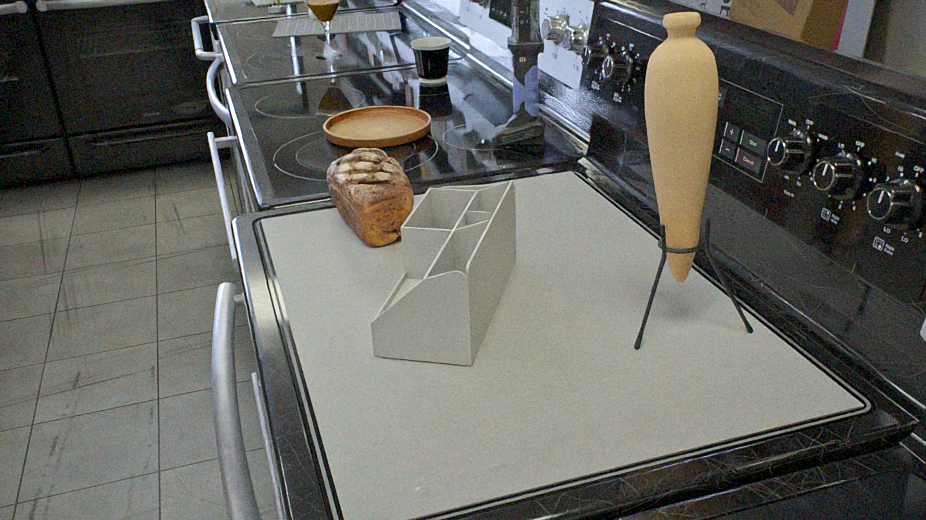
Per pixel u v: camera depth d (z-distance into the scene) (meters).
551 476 0.758
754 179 0.981
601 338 0.955
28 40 3.750
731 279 1.064
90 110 3.939
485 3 1.900
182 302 2.990
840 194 0.836
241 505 0.881
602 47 1.288
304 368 0.926
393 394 0.877
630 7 1.241
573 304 1.024
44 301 3.039
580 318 0.995
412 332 0.913
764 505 0.719
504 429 0.819
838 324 0.918
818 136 0.885
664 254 0.924
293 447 0.809
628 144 1.315
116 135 4.017
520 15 1.444
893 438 0.798
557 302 1.030
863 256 0.831
